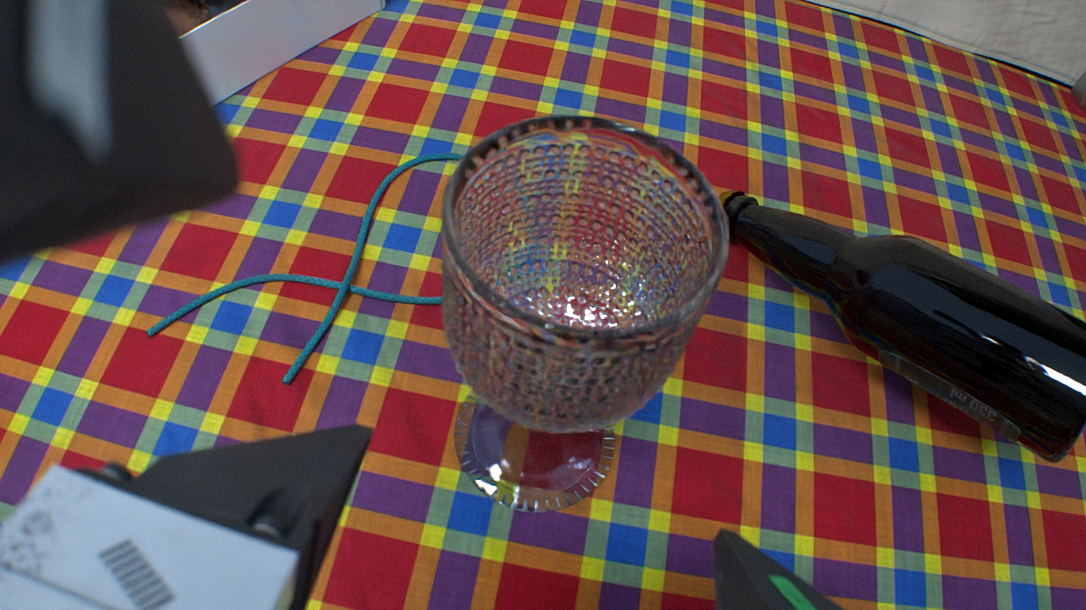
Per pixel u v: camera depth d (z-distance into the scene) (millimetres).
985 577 327
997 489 355
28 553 86
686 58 525
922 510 345
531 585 307
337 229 401
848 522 338
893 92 539
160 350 348
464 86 479
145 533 97
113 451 316
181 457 122
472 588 304
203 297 363
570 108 478
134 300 361
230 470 124
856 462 357
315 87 464
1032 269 451
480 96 475
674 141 472
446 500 324
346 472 141
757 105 504
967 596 321
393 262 393
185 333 355
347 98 461
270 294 373
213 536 101
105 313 355
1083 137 554
